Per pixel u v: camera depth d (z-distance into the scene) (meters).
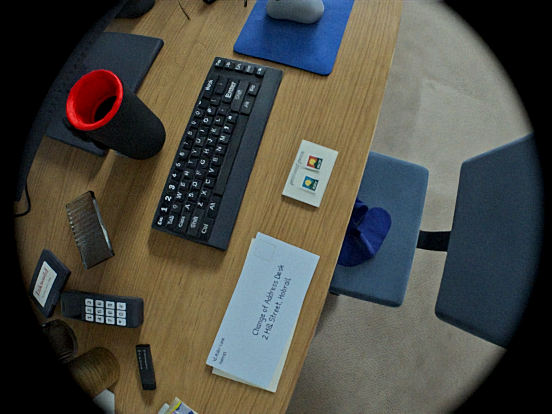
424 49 1.222
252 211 0.376
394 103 1.180
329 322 1.057
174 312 0.359
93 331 0.356
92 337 0.354
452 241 0.514
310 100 0.398
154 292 0.363
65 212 0.381
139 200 0.381
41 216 0.381
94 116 0.306
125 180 0.386
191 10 0.428
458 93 1.186
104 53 0.402
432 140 1.154
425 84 1.193
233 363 0.344
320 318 1.060
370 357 1.033
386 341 1.041
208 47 0.415
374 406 1.003
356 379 1.022
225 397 0.342
